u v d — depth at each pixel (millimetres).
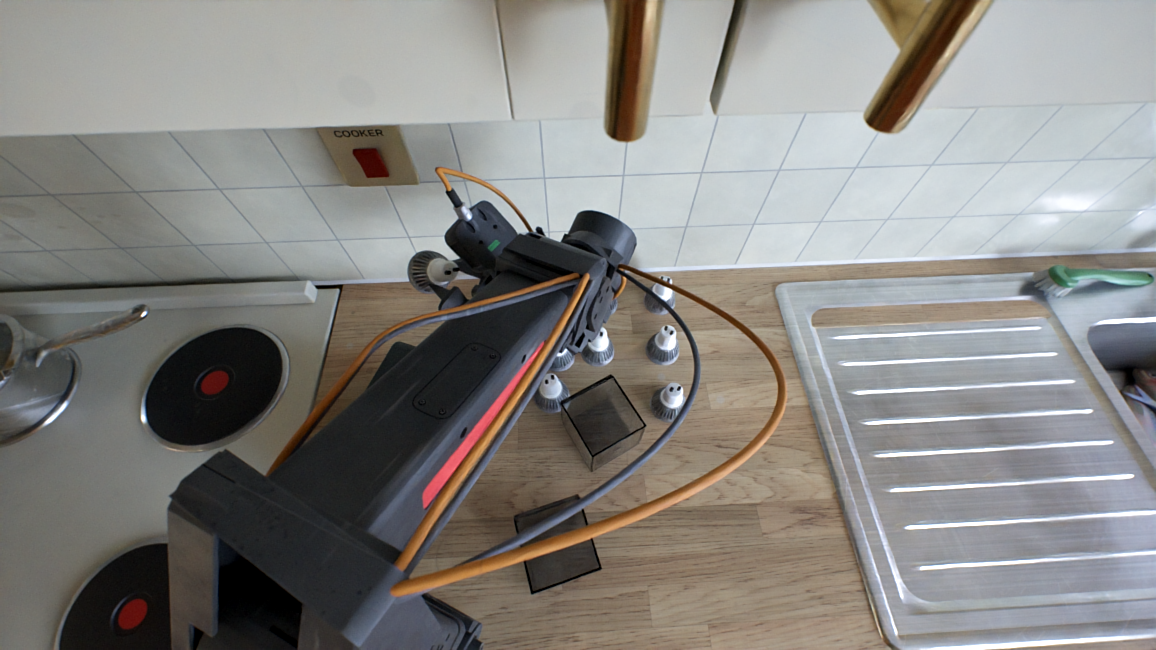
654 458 621
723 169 595
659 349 668
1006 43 153
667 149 563
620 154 566
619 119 121
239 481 173
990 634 523
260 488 171
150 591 534
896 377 684
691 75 157
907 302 741
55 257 669
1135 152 607
